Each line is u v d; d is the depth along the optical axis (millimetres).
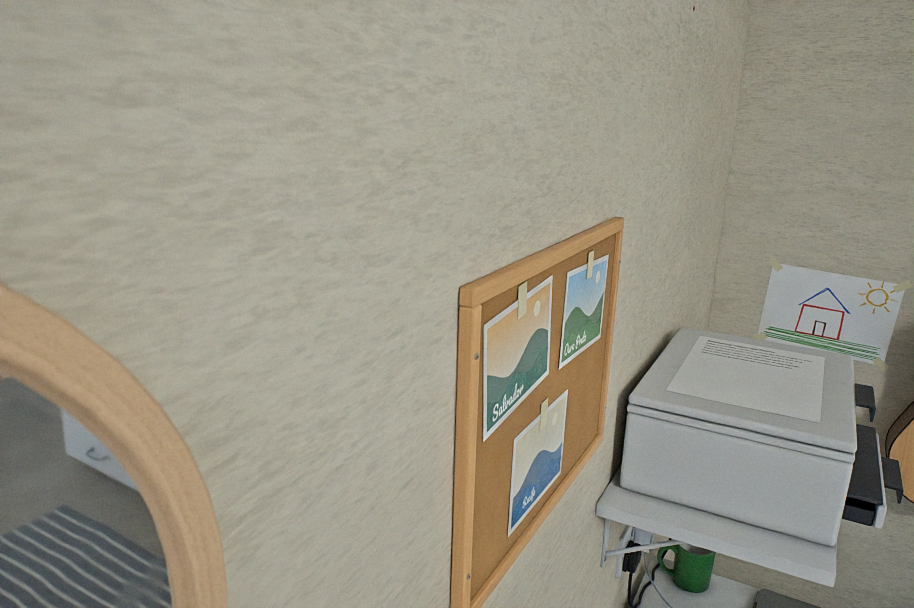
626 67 797
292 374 355
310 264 354
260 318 327
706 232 1565
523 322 608
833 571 872
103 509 241
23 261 225
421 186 438
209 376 305
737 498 963
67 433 223
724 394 1016
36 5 215
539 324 645
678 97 1073
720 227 1770
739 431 940
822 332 1730
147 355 274
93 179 242
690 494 995
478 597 610
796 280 1731
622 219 836
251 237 314
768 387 1046
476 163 500
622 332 990
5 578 213
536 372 658
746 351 1200
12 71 212
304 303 354
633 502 1015
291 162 329
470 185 497
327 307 372
